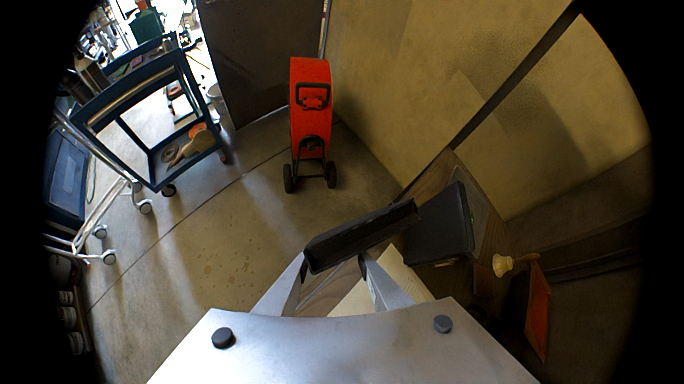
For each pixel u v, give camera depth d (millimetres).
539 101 452
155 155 830
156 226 801
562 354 218
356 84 1285
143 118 1015
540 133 510
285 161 1325
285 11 818
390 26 798
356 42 1035
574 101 316
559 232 430
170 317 643
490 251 463
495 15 401
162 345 548
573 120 351
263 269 979
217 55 722
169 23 1895
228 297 840
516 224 751
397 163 1440
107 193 511
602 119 233
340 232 124
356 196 1384
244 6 614
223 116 1321
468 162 932
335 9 953
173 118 1141
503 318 377
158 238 782
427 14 616
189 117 1204
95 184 609
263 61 1017
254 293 905
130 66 356
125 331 447
